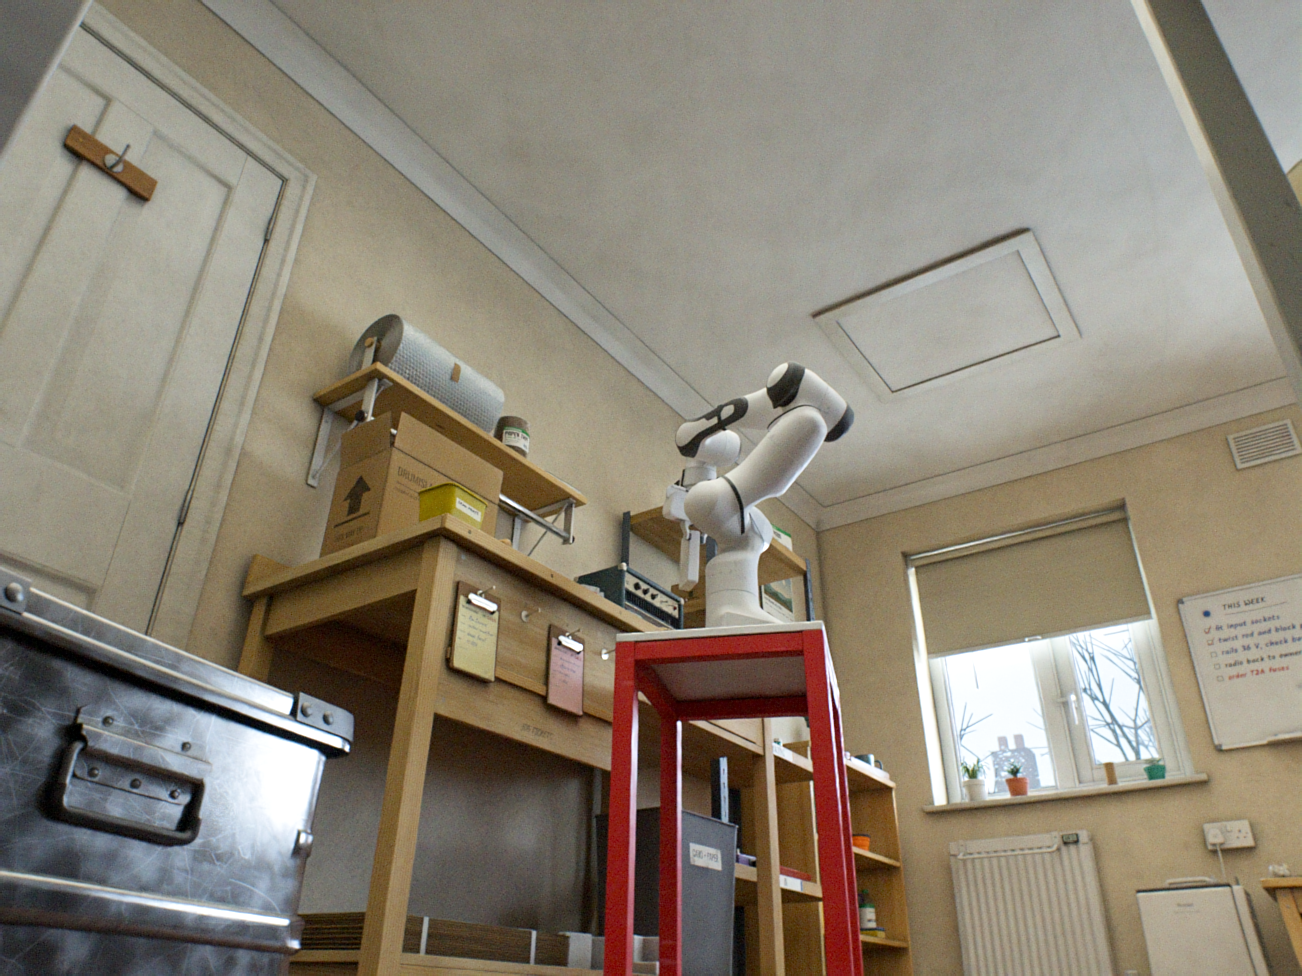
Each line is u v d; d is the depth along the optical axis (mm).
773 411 2197
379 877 1405
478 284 2986
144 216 2048
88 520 1759
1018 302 3376
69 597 1696
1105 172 2861
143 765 628
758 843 2369
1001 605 4210
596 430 3325
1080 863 3415
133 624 1775
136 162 2065
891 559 4506
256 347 2180
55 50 92
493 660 1698
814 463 4384
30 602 578
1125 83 2584
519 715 1730
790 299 3389
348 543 1875
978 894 3570
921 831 3890
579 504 2728
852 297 3375
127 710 636
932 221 3053
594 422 3329
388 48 2551
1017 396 3886
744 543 2007
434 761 2289
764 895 2302
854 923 1753
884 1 2401
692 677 1907
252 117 2388
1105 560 4029
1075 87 2603
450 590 1663
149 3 2208
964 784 3858
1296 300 432
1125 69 2546
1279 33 2435
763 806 2403
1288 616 3425
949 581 4402
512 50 2548
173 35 2244
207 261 2155
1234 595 3566
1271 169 469
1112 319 3454
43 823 565
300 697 765
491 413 2491
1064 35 2465
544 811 2560
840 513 4754
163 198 2102
